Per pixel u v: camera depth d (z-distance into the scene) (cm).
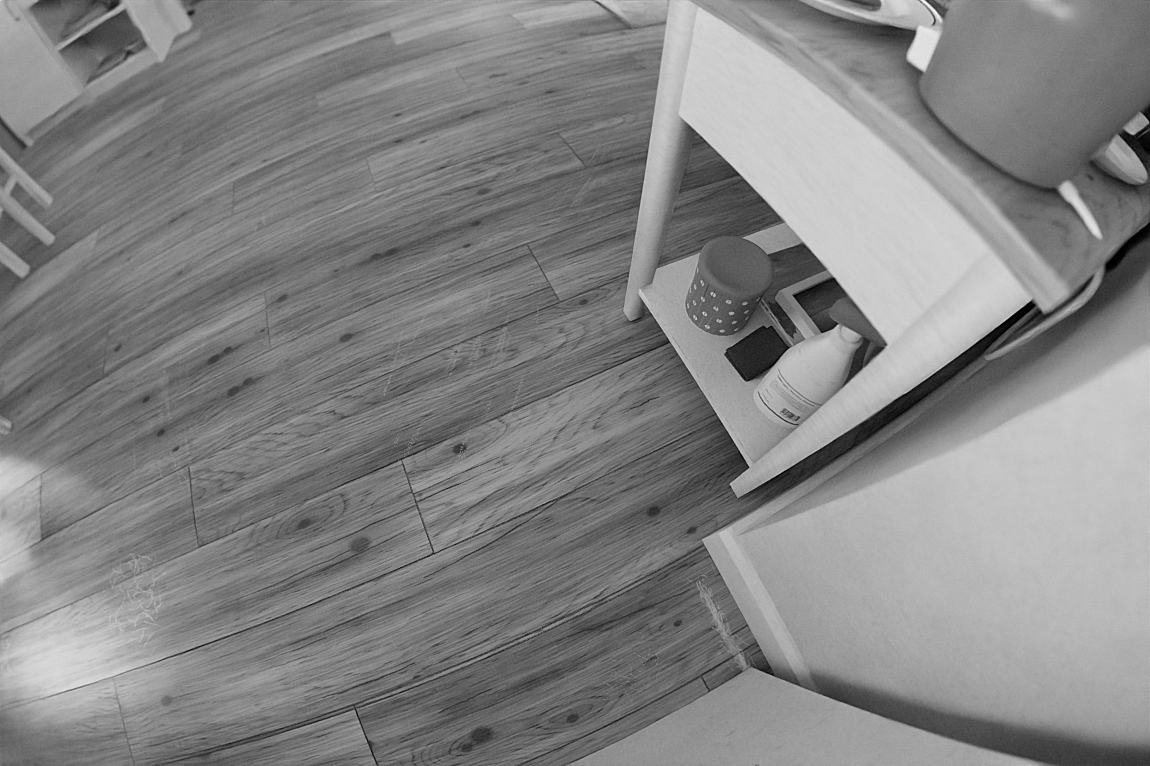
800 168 31.0
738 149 36.3
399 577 61.5
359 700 53.8
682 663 56.2
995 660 20.0
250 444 70.1
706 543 62.1
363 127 107.5
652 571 61.7
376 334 79.0
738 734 38.4
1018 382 24.5
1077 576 14.2
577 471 68.1
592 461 68.8
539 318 79.8
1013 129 16.5
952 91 18.5
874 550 29.6
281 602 59.3
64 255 95.0
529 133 103.2
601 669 56.2
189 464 68.5
